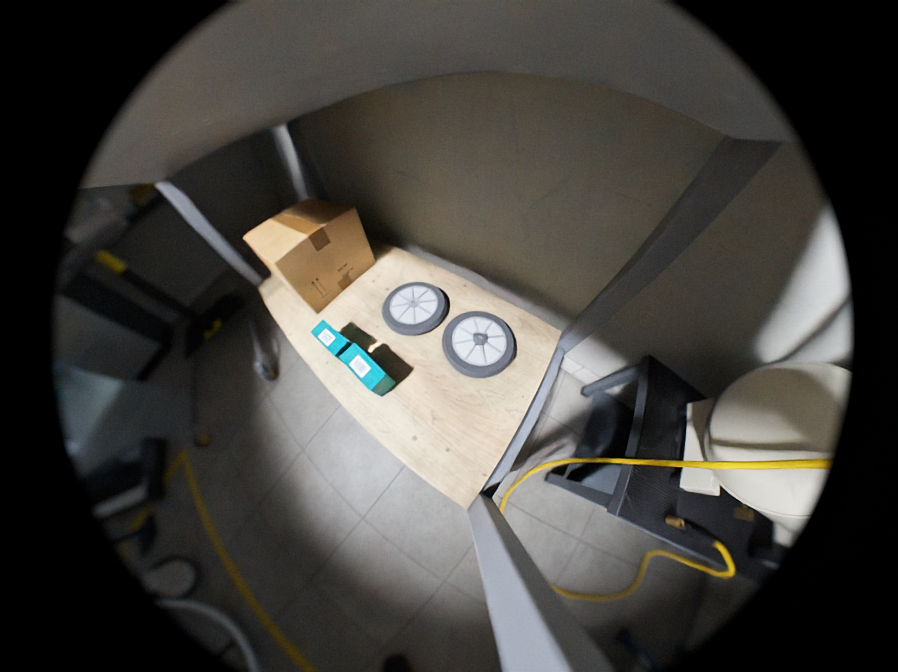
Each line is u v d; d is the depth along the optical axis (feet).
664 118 0.360
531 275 1.601
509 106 0.698
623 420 1.615
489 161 1.039
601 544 1.178
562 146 0.734
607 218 0.877
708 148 0.317
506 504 1.508
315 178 1.839
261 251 1.146
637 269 0.733
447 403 1.295
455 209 1.530
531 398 1.307
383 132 1.198
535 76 0.514
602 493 0.884
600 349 1.657
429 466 1.080
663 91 0.189
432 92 0.791
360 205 2.234
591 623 0.720
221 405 1.830
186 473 1.244
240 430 1.702
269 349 2.338
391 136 1.204
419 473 1.056
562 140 0.709
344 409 1.977
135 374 1.555
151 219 1.492
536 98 0.601
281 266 1.143
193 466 1.320
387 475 1.648
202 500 1.136
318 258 1.393
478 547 0.546
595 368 1.888
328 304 1.738
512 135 0.828
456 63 0.374
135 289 1.639
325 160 1.824
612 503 0.747
